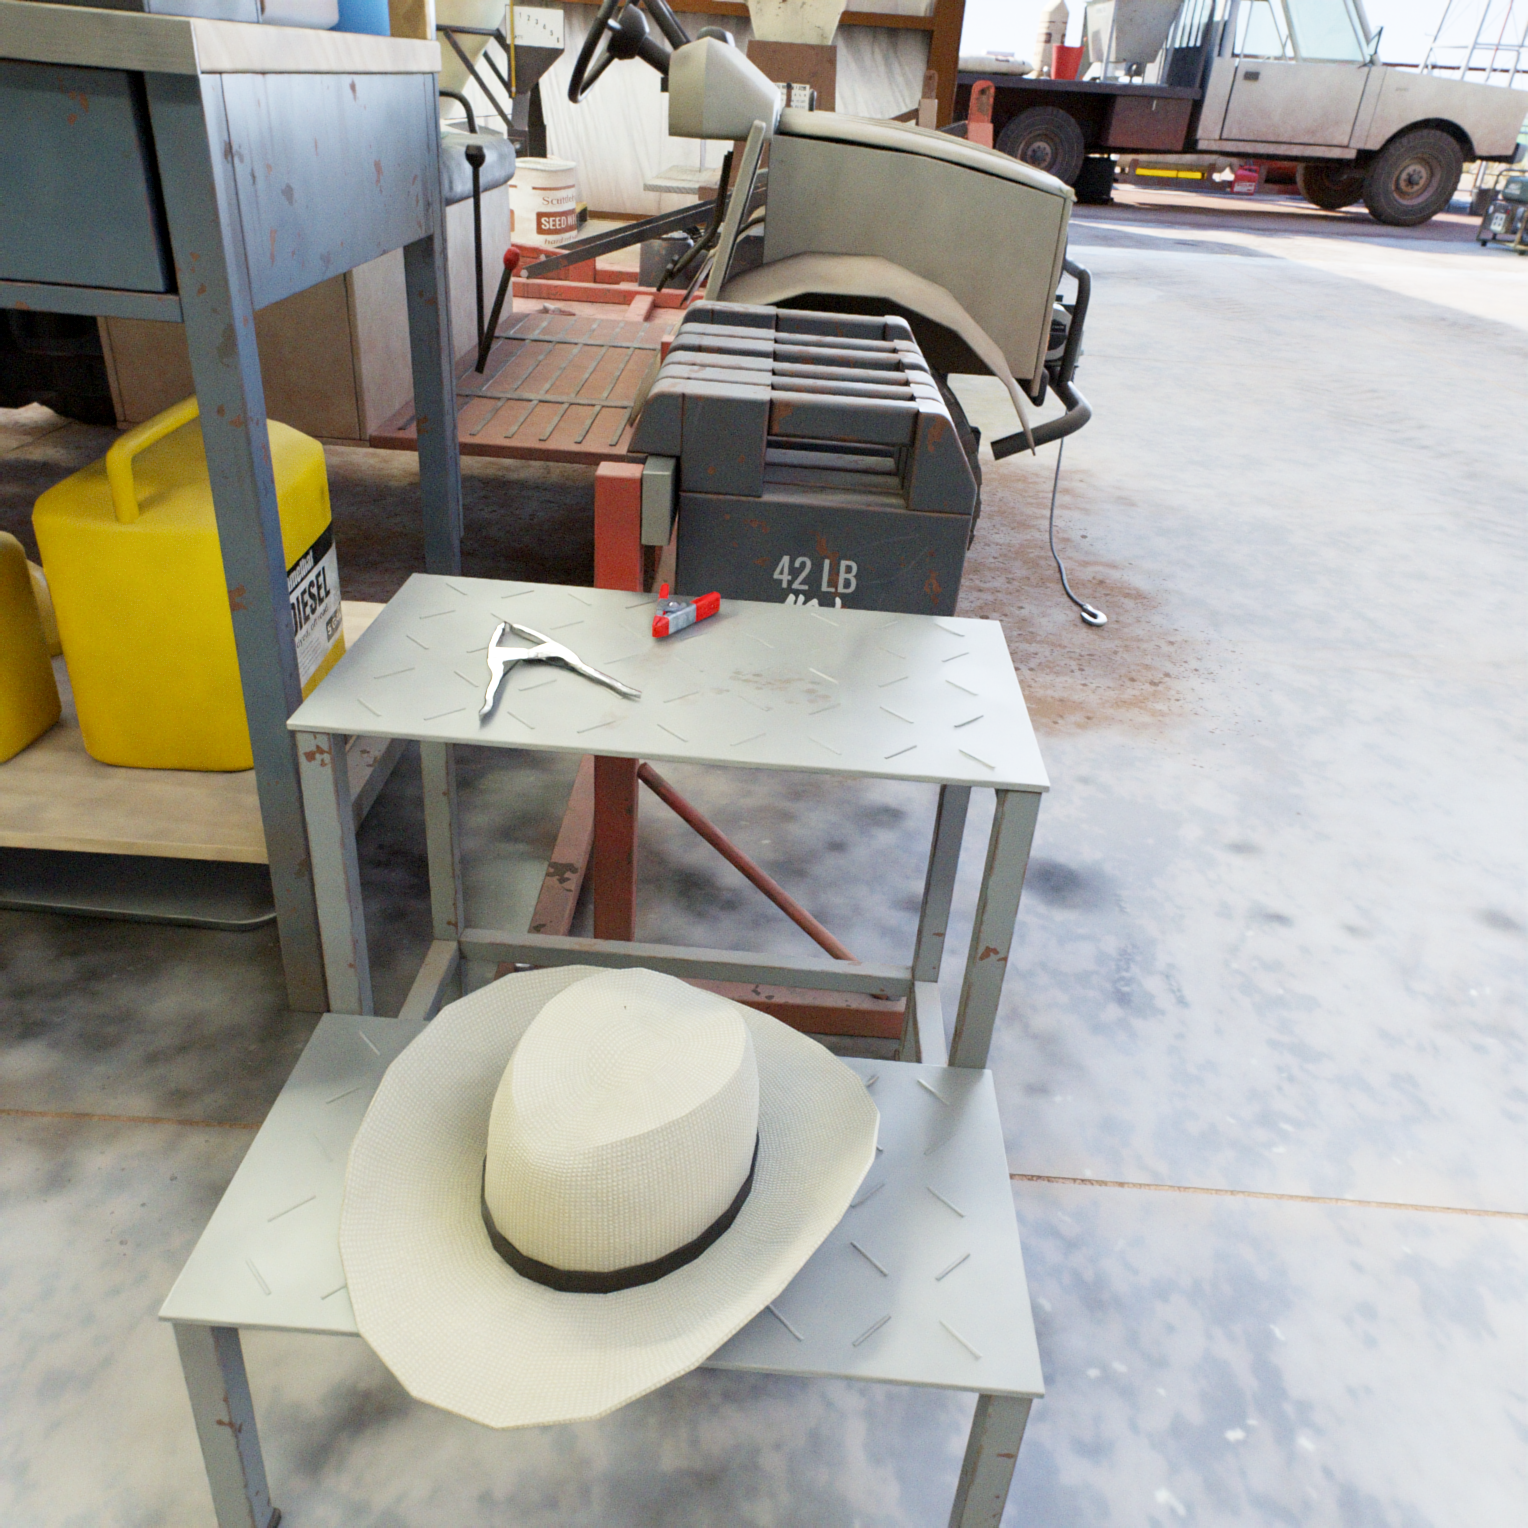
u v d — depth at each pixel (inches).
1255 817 71.06
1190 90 424.79
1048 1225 44.47
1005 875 33.76
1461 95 426.36
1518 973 59.68
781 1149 33.49
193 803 50.70
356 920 36.14
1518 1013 57.00
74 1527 33.70
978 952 35.07
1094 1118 49.26
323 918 35.73
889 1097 35.72
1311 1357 40.61
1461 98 426.78
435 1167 31.86
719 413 42.03
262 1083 48.01
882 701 36.01
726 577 44.88
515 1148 28.48
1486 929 62.73
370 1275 28.99
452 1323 28.38
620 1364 27.39
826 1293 29.86
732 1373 38.64
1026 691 84.02
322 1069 35.26
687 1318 28.53
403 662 36.18
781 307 85.79
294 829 47.22
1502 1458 38.12
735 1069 30.12
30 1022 50.17
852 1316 29.36
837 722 34.64
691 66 73.26
